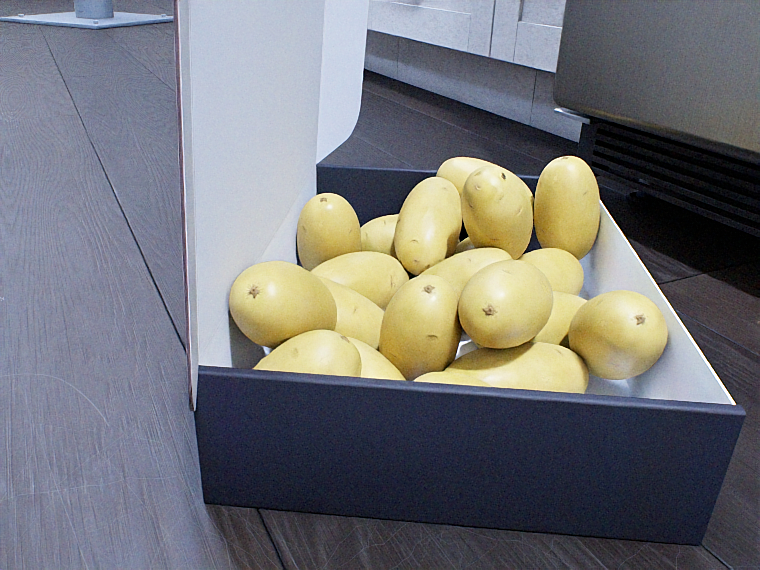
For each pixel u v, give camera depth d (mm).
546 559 299
